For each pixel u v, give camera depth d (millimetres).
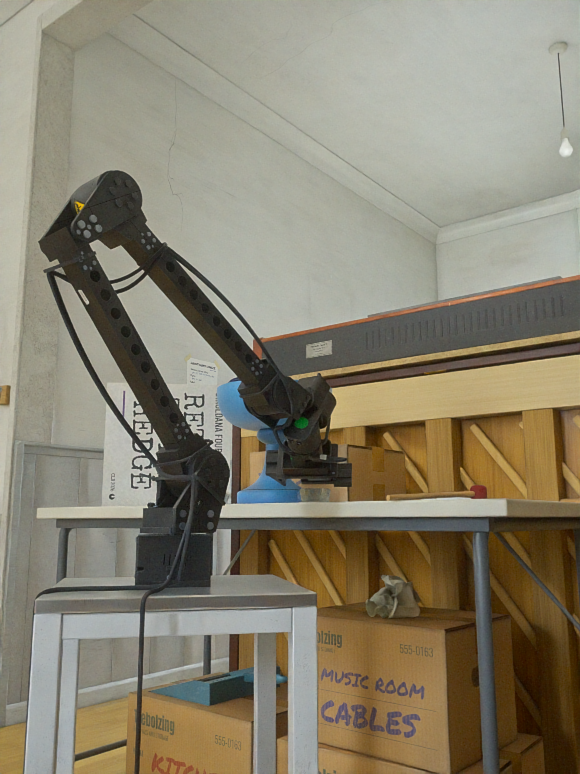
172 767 1604
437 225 5662
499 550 1710
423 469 1865
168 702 1642
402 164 4698
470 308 1764
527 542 1672
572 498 1624
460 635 1236
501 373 1713
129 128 3314
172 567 886
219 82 3774
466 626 1324
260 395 1121
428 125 4233
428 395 1824
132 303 3206
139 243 975
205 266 3614
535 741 1350
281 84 3831
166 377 3317
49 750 768
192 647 3233
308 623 847
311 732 825
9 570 2572
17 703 2548
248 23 3360
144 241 980
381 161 4658
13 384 2703
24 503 2662
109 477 1787
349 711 1299
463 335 1765
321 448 1222
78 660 1040
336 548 1995
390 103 4008
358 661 1302
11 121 3039
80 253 904
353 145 4458
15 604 2588
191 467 979
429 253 5701
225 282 3720
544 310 1648
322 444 1222
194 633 821
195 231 3585
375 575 1882
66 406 2871
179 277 1044
